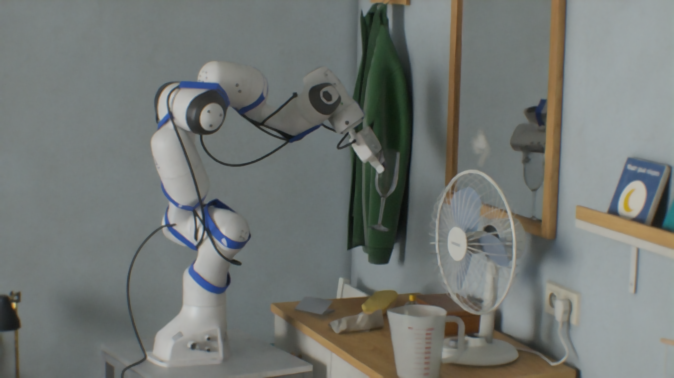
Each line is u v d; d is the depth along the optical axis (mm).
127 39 4172
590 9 3193
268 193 4424
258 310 4472
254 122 3541
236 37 4304
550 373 3247
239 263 3471
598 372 3216
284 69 4381
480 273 3745
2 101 4054
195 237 3450
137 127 4226
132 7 4163
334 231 4532
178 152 3337
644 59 3001
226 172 4359
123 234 4260
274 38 4353
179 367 3435
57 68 4103
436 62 3944
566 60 3301
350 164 4518
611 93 3128
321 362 3563
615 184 3127
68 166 4161
